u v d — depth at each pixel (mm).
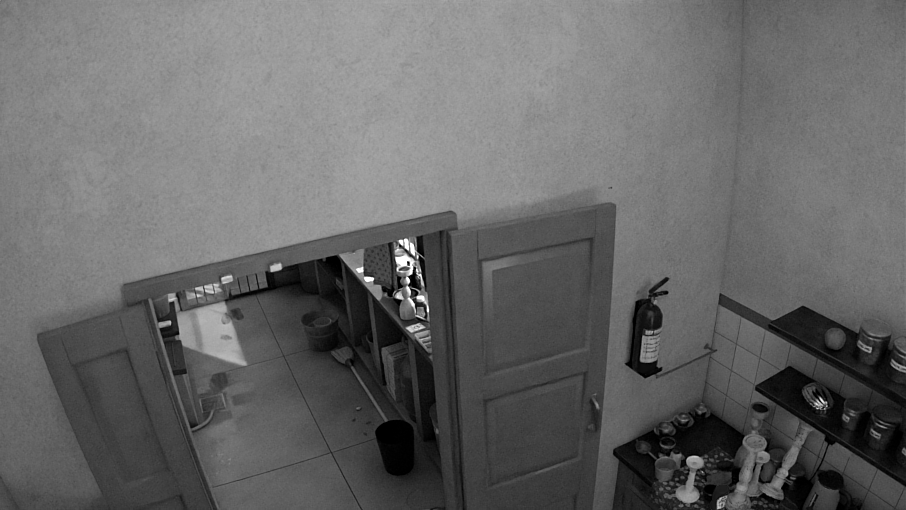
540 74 1997
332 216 1833
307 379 4935
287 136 1690
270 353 5309
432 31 1780
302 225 1798
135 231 1570
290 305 6126
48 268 1476
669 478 2621
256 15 1535
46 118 1357
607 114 2179
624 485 2911
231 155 1633
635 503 2817
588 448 2546
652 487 2618
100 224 1516
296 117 1683
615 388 2706
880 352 1929
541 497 2555
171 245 1632
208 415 4490
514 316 2155
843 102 2027
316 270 6063
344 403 4631
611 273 2245
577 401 2425
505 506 2493
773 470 2496
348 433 4303
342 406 4597
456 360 2152
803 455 2510
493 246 2021
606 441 2814
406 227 1917
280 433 4305
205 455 4062
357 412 4526
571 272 2179
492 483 2425
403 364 4206
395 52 1751
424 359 3898
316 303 6148
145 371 1620
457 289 2028
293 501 3677
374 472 3928
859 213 2073
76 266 1515
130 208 1544
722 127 2486
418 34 1764
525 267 2099
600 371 2403
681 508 2460
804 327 2242
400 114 1824
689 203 2534
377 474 3910
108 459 1618
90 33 1344
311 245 1795
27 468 1595
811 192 2261
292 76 1639
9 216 1381
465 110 1918
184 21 1452
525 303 2152
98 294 1569
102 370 1548
